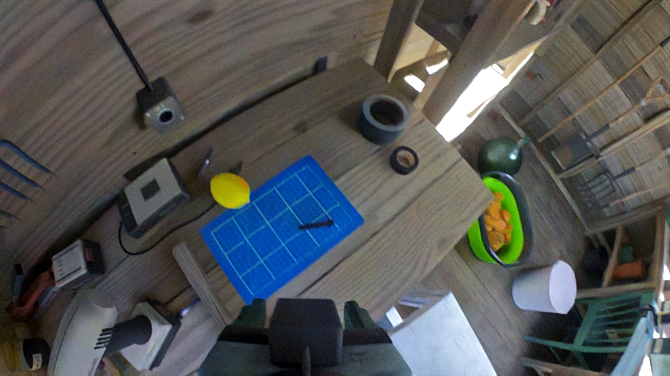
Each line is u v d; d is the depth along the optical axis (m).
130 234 0.355
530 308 1.262
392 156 0.509
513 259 1.260
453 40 0.466
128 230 0.353
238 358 0.091
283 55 0.439
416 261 0.467
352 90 0.575
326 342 0.094
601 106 1.121
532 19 0.592
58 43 0.125
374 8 0.529
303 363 0.078
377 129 0.485
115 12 0.159
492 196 0.545
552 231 1.605
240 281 0.402
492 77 0.923
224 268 0.404
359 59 0.617
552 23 0.599
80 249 0.301
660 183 0.877
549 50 1.226
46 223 0.254
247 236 0.429
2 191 0.144
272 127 0.509
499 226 1.367
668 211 0.814
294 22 0.380
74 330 0.140
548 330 1.342
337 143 0.520
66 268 0.282
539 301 1.151
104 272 0.348
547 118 1.567
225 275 0.404
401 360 0.100
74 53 0.151
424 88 0.675
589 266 1.511
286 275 0.419
